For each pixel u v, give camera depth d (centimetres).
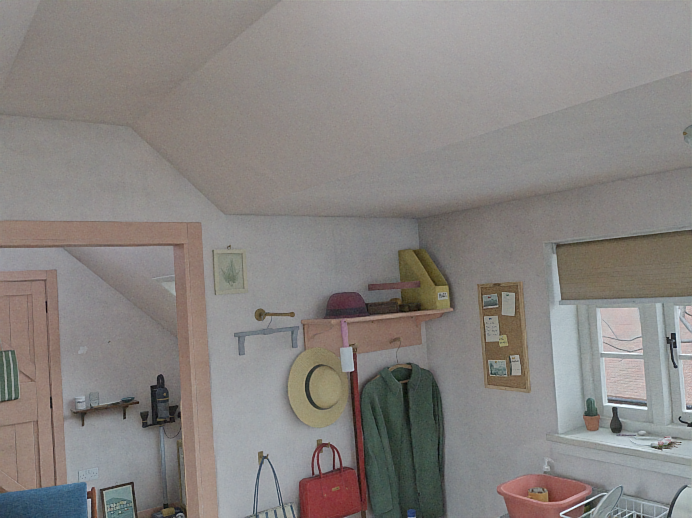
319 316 296.4
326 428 293.5
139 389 515.0
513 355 287.3
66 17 149.4
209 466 255.4
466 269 311.9
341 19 144.5
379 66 150.6
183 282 258.2
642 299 242.7
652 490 235.3
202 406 255.8
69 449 478.0
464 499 316.0
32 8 141.0
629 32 111.1
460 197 265.3
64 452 474.1
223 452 261.2
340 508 279.4
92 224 235.2
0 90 194.6
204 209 265.2
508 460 292.4
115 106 221.2
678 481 227.1
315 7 145.6
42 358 472.2
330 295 301.2
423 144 165.7
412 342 328.4
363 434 300.0
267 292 280.4
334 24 146.9
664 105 134.6
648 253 241.5
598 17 111.9
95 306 499.2
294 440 282.5
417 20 133.5
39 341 472.0
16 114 221.4
